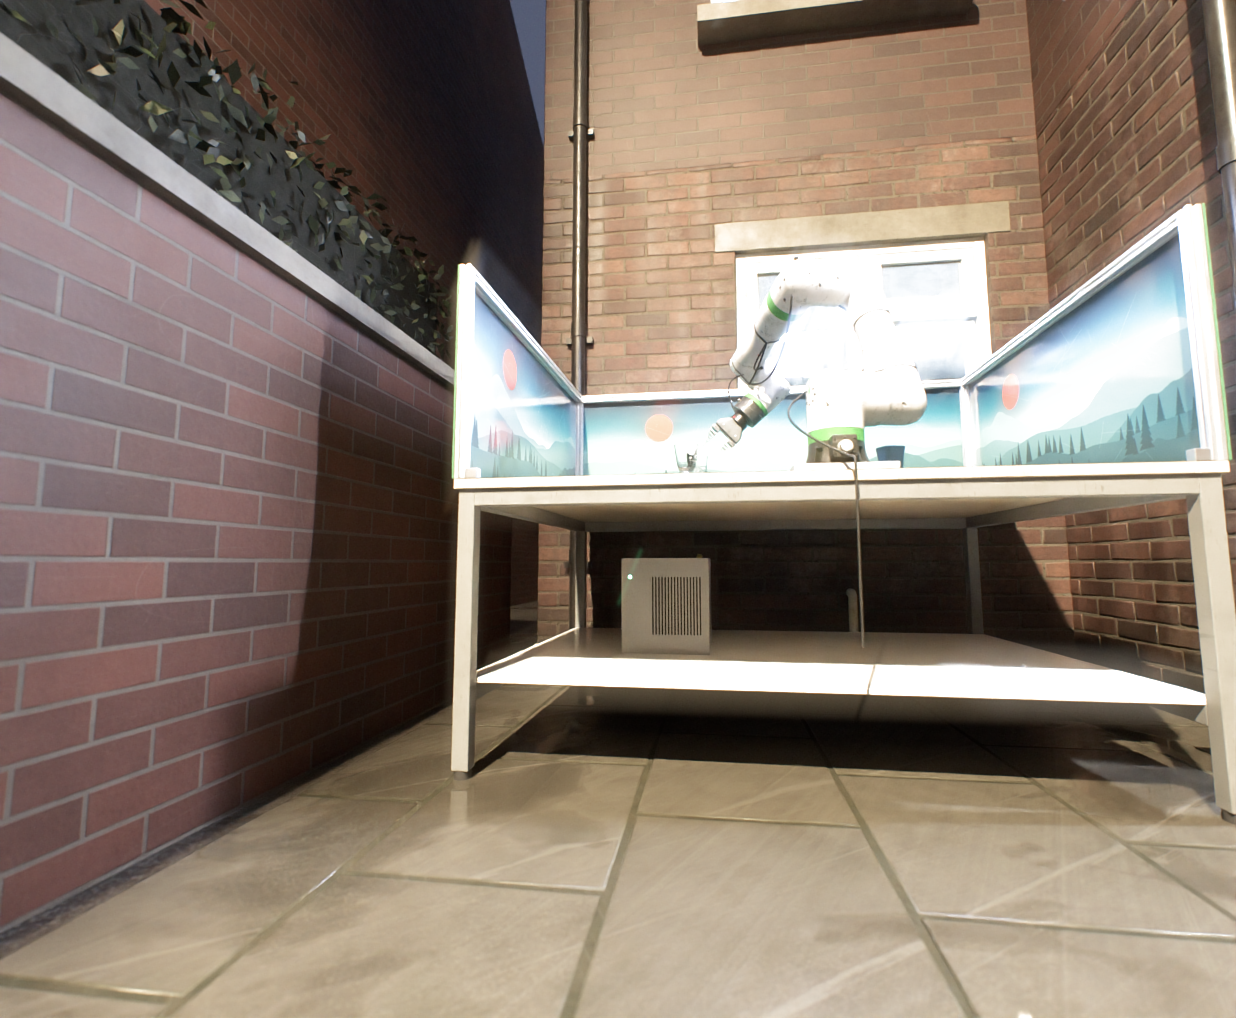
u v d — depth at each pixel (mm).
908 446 2600
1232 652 1228
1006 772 1500
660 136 3196
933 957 800
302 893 954
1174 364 1401
